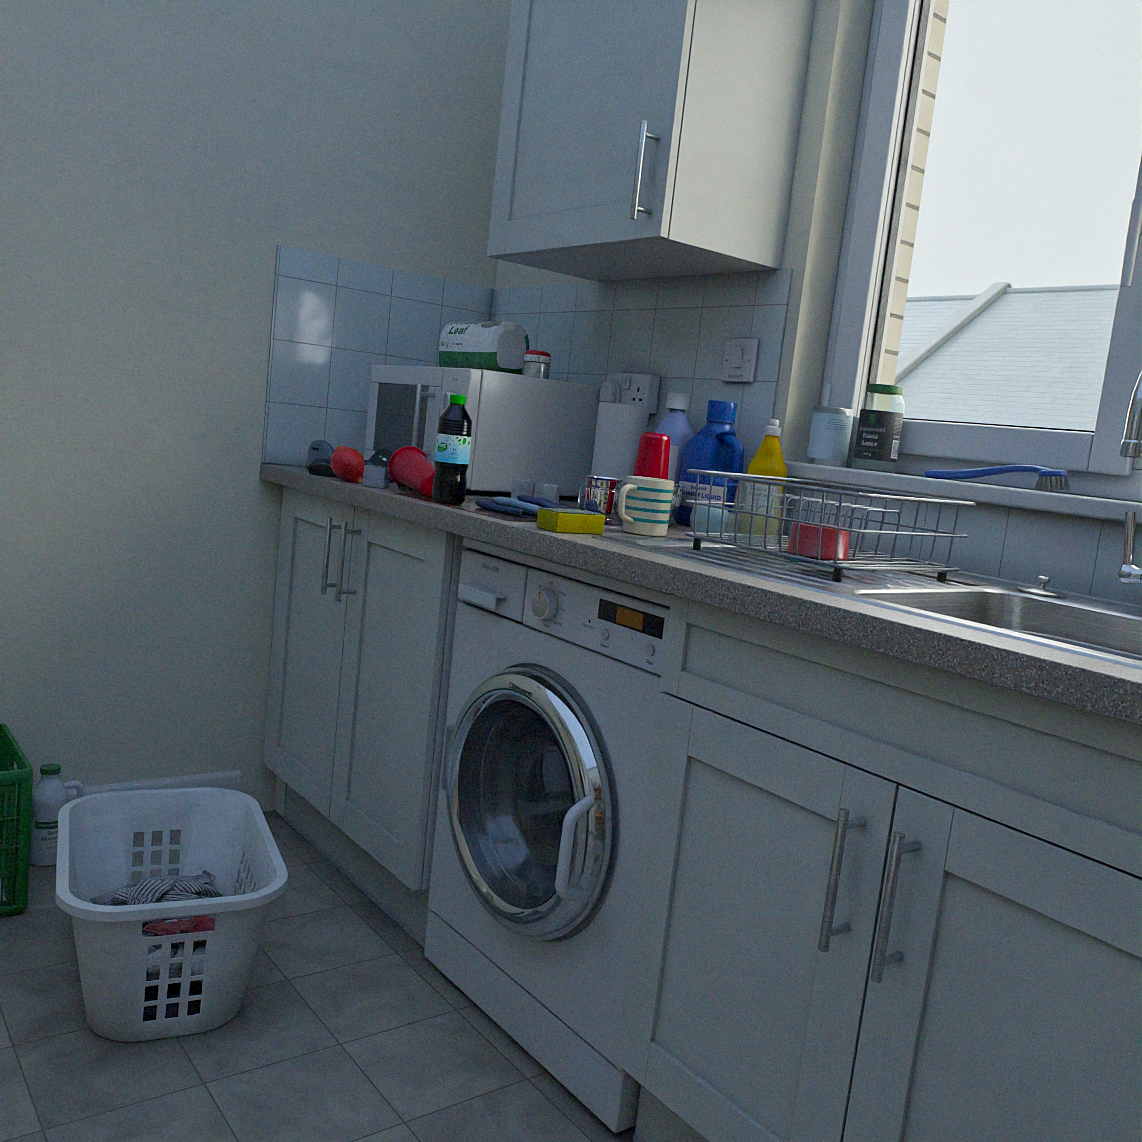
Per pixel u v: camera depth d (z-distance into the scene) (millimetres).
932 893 1125
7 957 1907
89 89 2194
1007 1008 1065
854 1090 1203
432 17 2626
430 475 2038
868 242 1980
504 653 1831
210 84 2337
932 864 1126
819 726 1248
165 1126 1518
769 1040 1315
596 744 1608
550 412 2342
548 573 1731
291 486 2400
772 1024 1312
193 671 2539
